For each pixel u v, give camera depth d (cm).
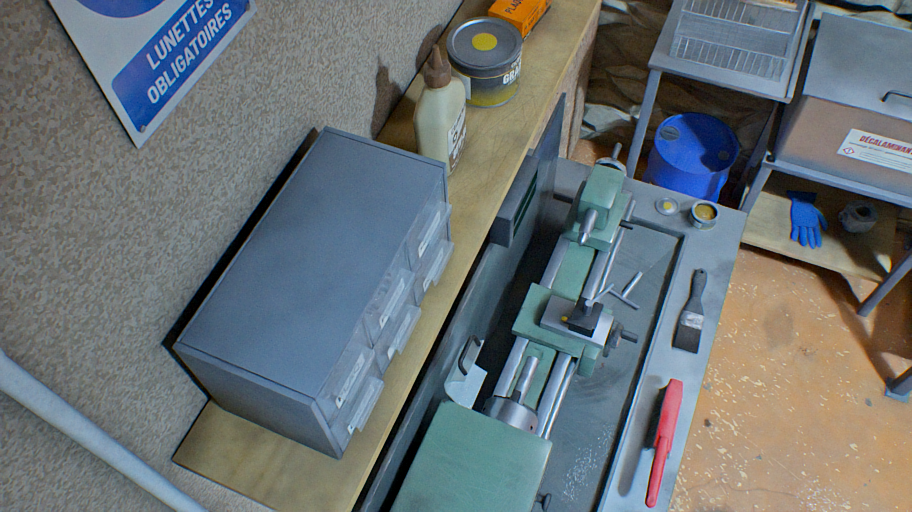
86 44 50.0
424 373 162.9
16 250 50.9
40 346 56.0
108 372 64.7
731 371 243.2
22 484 59.1
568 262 157.7
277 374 66.3
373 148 80.4
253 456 78.6
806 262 264.7
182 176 65.5
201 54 61.6
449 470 116.0
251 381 66.1
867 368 241.9
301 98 80.6
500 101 104.3
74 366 60.3
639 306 168.5
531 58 109.9
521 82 107.3
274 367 66.7
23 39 46.1
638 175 289.0
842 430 231.1
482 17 103.6
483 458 116.8
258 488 76.7
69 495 65.1
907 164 197.0
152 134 60.0
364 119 97.8
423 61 110.9
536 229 174.7
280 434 79.5
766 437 230.8
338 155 80.0
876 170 202.7
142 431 72.6
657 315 166.8
